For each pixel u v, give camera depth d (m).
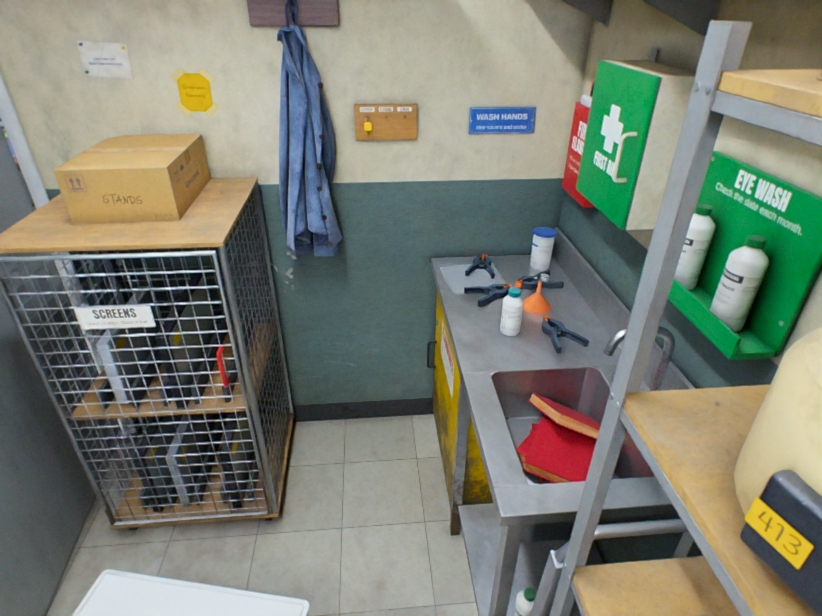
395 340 2.326
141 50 1.646
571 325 1.687
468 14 1.676
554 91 1.826
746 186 1.029
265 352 1.990
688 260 1.132
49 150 1.777
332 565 1.896
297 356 2.324
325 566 1.893
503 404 1.548
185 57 1.667
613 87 1.307
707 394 0.692
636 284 1.505
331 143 1.821
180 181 1.525
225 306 1.461
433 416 2.568
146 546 1.956
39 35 1.600
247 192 1.722
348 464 2.303
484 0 1.659
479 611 1.584
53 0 1.557
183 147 1.596
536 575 1.683
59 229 1.443
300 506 2.113
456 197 1.999
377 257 2.102
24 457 1.691
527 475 1.394
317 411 2.505
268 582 1.840
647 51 1.397
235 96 1.741
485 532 1.816
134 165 1.430
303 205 1.791
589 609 0.839
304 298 2.171
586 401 1.563
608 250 1.672
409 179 1.945
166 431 2.030
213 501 1.886
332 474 2.254
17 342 1.707
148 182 1.435
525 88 1.812
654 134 1.180
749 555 0.493
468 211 2.033
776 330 0.967
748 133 1.042
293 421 2.524
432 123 1.845
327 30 1.664
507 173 1.967
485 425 1.293
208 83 1.712
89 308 1.429
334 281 2.142
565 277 1.974
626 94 1.244
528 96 1.827
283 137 1.674
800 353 0.459
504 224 2.076
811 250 0.883
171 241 1.379
